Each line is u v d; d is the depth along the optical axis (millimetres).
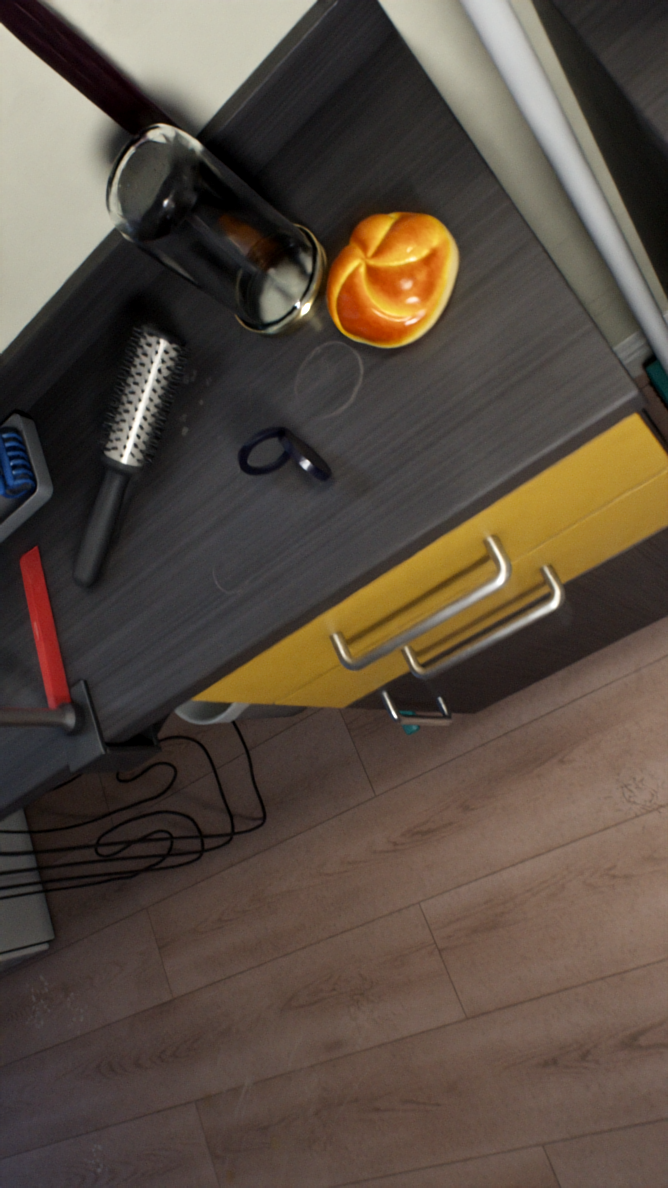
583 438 550
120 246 750
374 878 1505
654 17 537
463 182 608
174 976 1762
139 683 753
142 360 714
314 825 1593
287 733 1653
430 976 1423
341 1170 1484
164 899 1801
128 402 717
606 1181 1227
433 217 590
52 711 763
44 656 823
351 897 1529
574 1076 1269
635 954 1236
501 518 630
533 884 1335
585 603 940
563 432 544
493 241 588
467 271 598
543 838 1333
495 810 1385
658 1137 1193
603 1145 1234
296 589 659
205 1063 1689
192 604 725
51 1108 1943
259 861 1662
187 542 736
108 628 786
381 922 1488
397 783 1498
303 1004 1567
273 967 1615
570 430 541
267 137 703
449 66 726
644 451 611
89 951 1922
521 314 570
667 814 1229
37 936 1947
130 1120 1794
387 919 1482
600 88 649
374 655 705
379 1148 1446
